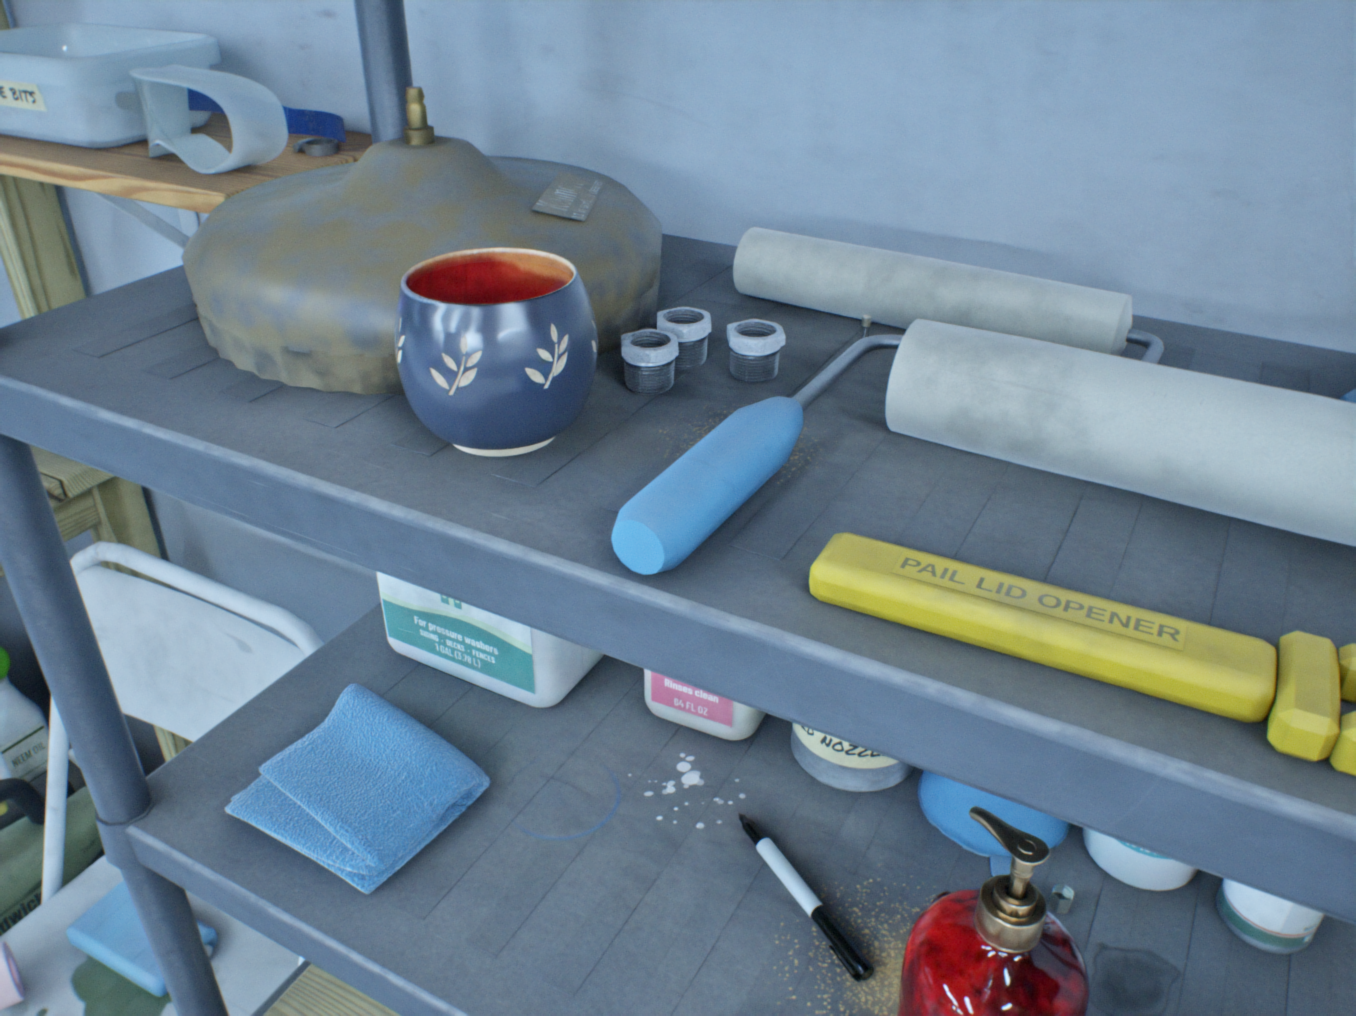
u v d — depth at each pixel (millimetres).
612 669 950
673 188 881
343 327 539
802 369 593
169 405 553
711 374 588
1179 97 676
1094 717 355
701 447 446
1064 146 722
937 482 488
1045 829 773
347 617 1399
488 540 447
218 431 528
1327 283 683
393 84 840
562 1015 665
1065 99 709
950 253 794
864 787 825
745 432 458
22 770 1803
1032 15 695
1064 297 582
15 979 1188
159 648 1223
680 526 409
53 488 1329
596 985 683
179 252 1226
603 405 553
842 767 818
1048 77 708
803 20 768
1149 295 739
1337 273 678
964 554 437
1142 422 454
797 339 632
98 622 1247
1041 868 763
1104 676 365
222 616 1179
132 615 1230
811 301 655
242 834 787
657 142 869
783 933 717
